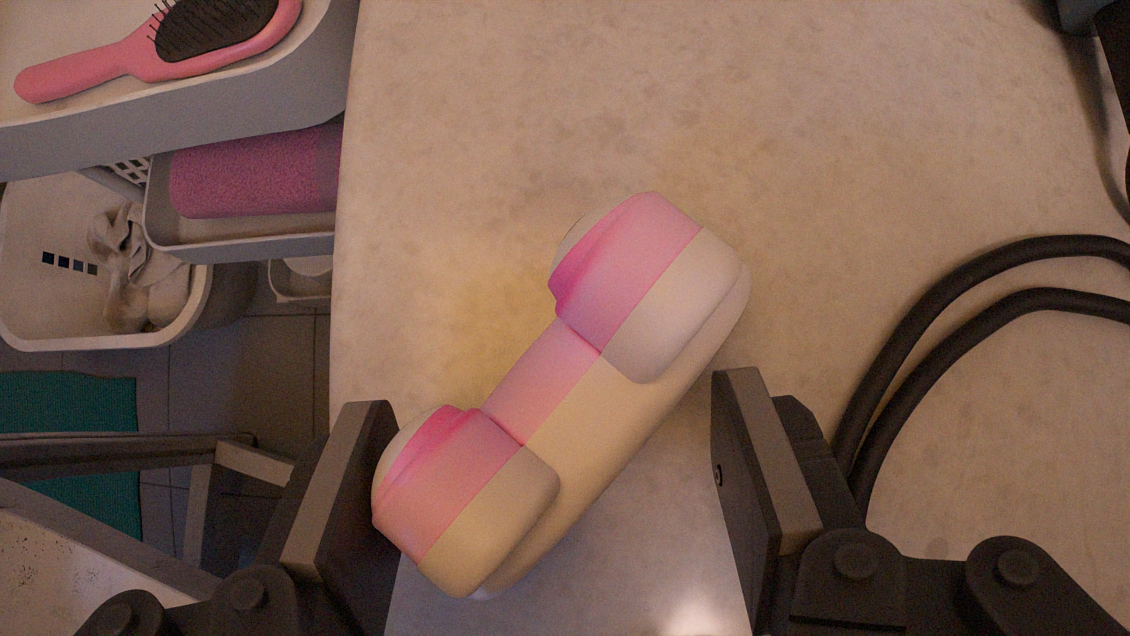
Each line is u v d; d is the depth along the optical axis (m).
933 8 0.152
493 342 0.142
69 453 0.533
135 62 0.329
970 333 0.134
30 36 0.358
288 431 0.988
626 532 0.136
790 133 0.147
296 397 0.995
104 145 0.311
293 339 1.009
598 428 0.096
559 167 0.148
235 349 1.010
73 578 0.321
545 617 0.133
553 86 0.151
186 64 0.328
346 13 0.290
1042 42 0.150
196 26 0.325
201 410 0.996
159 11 0.339
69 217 0.925
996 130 0.147
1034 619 0.051
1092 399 0.135
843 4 0.153
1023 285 0.140
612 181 0.147
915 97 0.148
